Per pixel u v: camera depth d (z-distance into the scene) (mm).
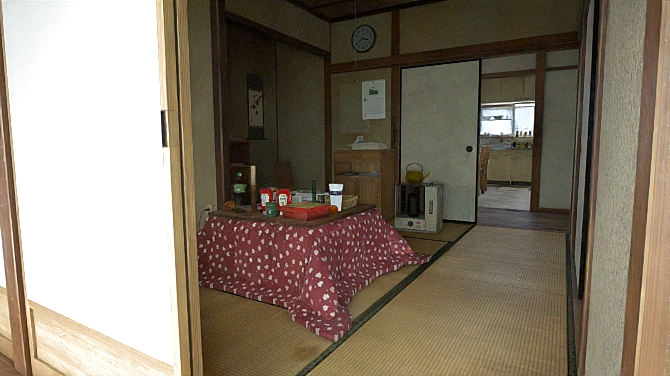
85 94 1005
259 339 1625
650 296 411
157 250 899
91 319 1097
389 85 4376
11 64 1226
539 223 4058
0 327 1523
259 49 4903
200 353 944
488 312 1876
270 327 1734
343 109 4713
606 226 878
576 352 1498
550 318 1802
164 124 856
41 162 1174
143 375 1001
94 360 1134
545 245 3148
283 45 5097
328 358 1475
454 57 3967
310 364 1433
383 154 4117
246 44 4701
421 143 4254
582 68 2654
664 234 401
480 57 3837
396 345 1569
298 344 1582
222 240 2290
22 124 1221
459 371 1381
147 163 889
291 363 1441
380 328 1719
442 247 3109
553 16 3492
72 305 1151
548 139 4644
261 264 2134
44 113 1135
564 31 3458
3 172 1290
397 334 1662
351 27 4558
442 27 4014
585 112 2280
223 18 3239
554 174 4644
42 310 1271
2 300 1483
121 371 1058
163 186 866
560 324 1740
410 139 4316
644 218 422
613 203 782
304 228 2013
